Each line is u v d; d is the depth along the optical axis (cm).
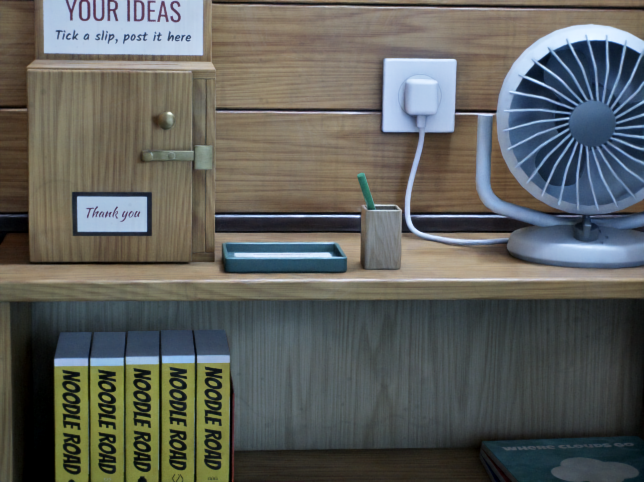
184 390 161.7
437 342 188.2
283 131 183.0
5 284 154.3
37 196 161.3
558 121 170.9
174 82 160.7
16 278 155.4
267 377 186.8
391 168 185.0
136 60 172.9
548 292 160.2
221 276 158.1
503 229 187.1
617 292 161.0
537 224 172.5
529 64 164.4
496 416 190.6
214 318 184.9
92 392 160.0
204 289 156.5
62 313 182.9
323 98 182.8
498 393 190.1
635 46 163.0
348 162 184.4
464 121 185.0
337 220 184.8
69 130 160.4
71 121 160.3
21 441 168.8
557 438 191.9
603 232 169.2
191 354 161.5
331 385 187.8
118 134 161.0
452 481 178.0
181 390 161.7
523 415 190.9
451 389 189.4
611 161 177.2
